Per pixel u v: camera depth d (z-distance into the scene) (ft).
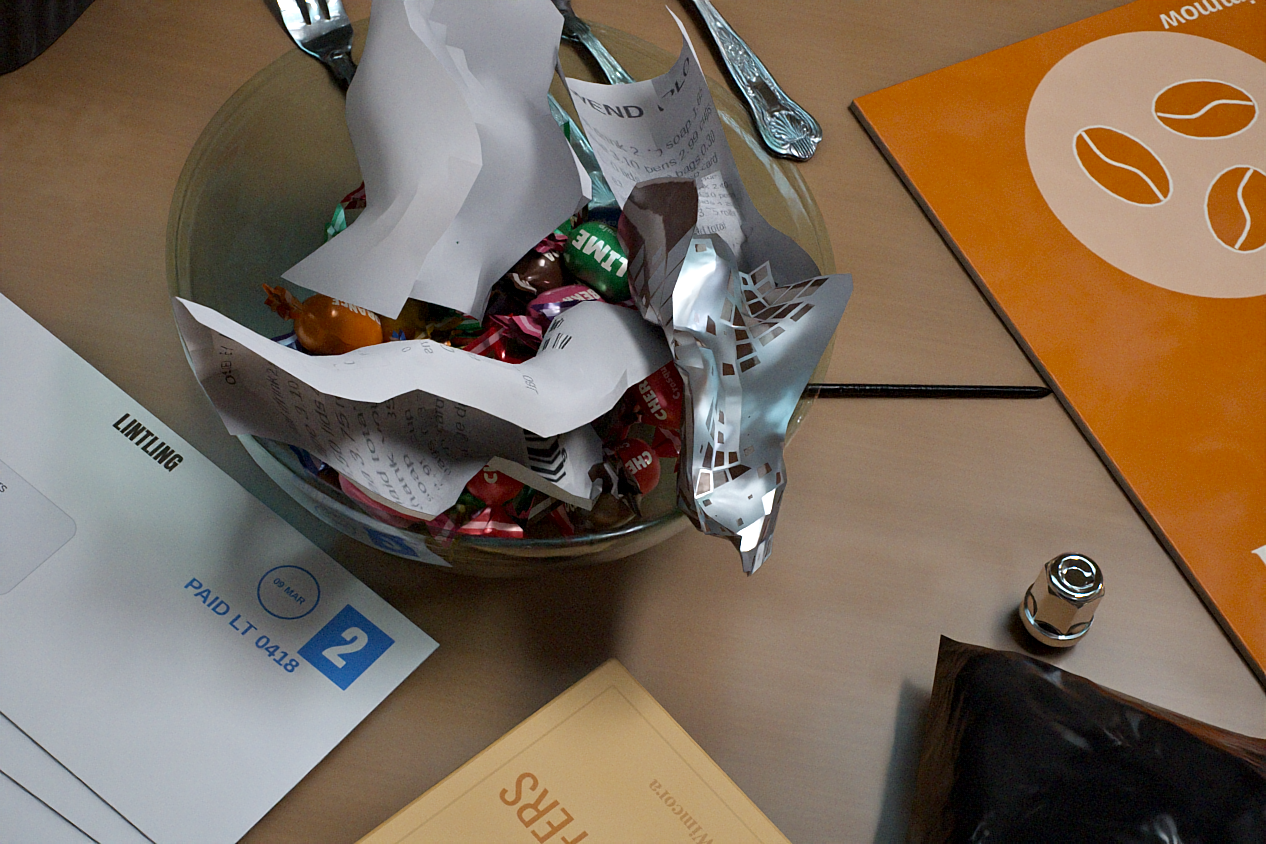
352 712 2.945
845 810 2.983
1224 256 3.449
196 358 2.735
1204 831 2.774
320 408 2.805
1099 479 3.262
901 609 3.127
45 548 2.996
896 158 3.457
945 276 3.390
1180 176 3.509
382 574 3.055
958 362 3.323
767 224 3.014
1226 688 3.134
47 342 3.136
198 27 3.428
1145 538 3.227
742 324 2.945
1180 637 3.162
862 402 3.272
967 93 3.531
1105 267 3.412
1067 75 3.572
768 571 3.129
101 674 2.926
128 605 2.974
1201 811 2.789
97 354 3.153
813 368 2.856
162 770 2.878
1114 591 3.182
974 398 3.298
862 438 3.244
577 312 2.897
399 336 2.994
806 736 3.024
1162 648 3.150
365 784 2.917
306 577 3.024
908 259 3.396
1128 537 3.224
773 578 3.125
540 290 3.082
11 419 3.076
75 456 3.063
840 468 3.217
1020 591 3.163
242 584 3.008
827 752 3.017
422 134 2.840
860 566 3.150
